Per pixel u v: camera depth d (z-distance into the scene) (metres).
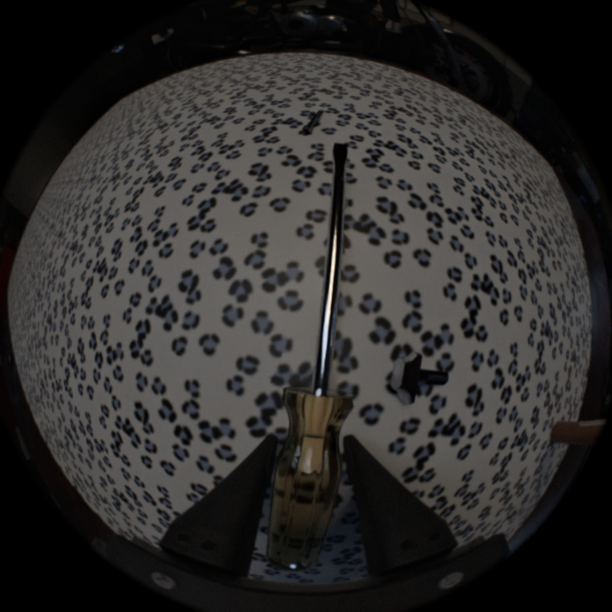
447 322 0.119
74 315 0.133
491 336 0.114
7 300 0.179
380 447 0.105
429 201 0.138
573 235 0.131
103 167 0.187
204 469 0.105
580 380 0.087
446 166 0.148
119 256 0.142
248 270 0.131
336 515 0.094
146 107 0.234
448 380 0.111
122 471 0.100
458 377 0.111
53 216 0.187
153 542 0.077
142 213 0.150
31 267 0.168
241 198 0.144
